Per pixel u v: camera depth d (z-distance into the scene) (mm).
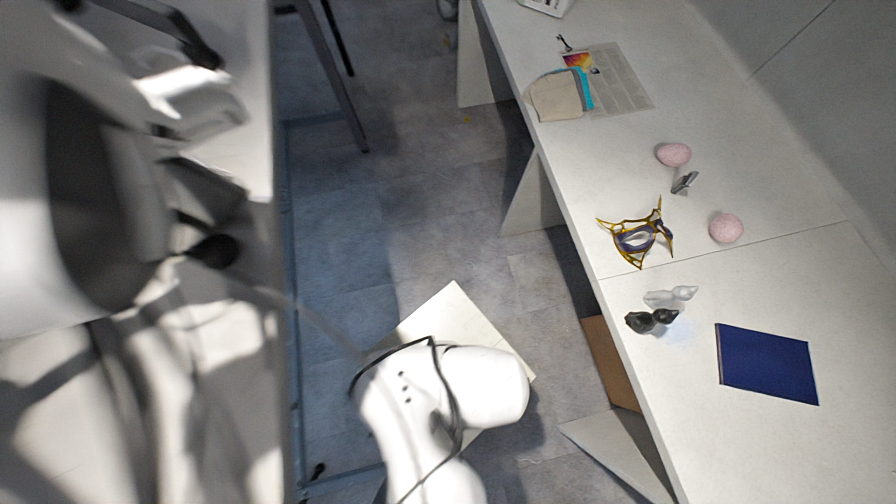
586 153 773
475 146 1680
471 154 1661
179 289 382
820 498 523
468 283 1407
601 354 1222
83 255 116
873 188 661
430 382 360
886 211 650
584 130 799
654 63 887
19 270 104
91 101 127
